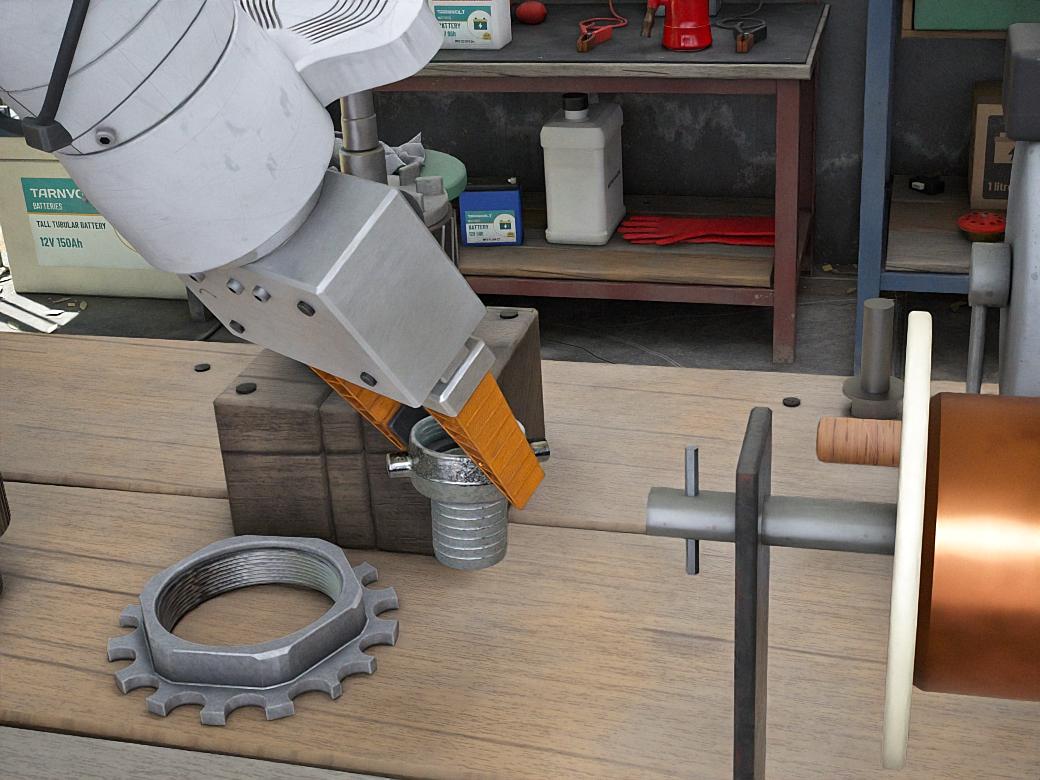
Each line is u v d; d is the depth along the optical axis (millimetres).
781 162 2562
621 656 637
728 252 2799
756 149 3086
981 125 2696
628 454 801
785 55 2509
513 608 675
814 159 2985
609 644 645
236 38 423
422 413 603
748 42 2534
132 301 3194
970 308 2899
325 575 685
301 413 701
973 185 2747
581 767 574
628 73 2543
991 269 632
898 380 827
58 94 393
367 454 702
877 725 585
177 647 621
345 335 465
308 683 625
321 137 453
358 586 656
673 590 680
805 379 871
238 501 733
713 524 345
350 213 458
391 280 465
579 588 686
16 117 3161
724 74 2502
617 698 611
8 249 3233
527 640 652
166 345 973
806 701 602
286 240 464
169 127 413
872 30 2379
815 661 625
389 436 601
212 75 415
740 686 350
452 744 591
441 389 499
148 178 422
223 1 421
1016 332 592
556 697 614
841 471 770
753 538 332
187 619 682
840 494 749
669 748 581
